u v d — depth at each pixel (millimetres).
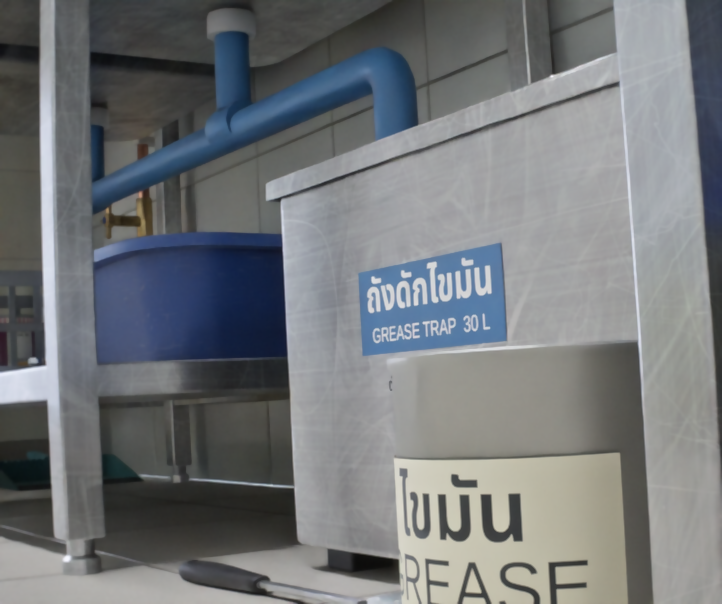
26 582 955
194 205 2198
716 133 421
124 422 2504
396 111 1113
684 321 418
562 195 703
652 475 431
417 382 531
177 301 1198
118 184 1686
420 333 823
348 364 902
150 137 2303
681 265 419
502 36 1453
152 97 1804
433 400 522
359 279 887
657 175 428
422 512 527
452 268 792
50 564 1064
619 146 663
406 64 1131
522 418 499
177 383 1050
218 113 1403
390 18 1656
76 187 1010
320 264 935
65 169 1005
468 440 509
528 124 727
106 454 2392
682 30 417
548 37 1342
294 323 970
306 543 961
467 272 778
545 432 497
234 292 1213
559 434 496
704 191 414
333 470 922
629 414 501
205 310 1201
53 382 1000
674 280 422
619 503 496
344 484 908
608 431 498
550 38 1383
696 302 413
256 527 1316
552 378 498
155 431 2363
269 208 1954
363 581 893
